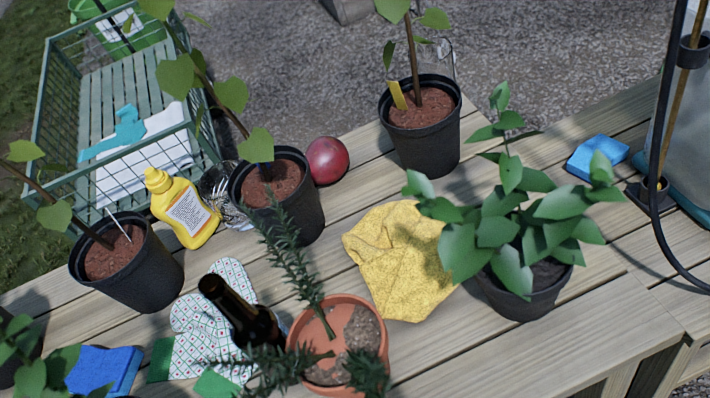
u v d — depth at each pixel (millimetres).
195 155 1640
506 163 551
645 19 1974
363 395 568
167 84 539
